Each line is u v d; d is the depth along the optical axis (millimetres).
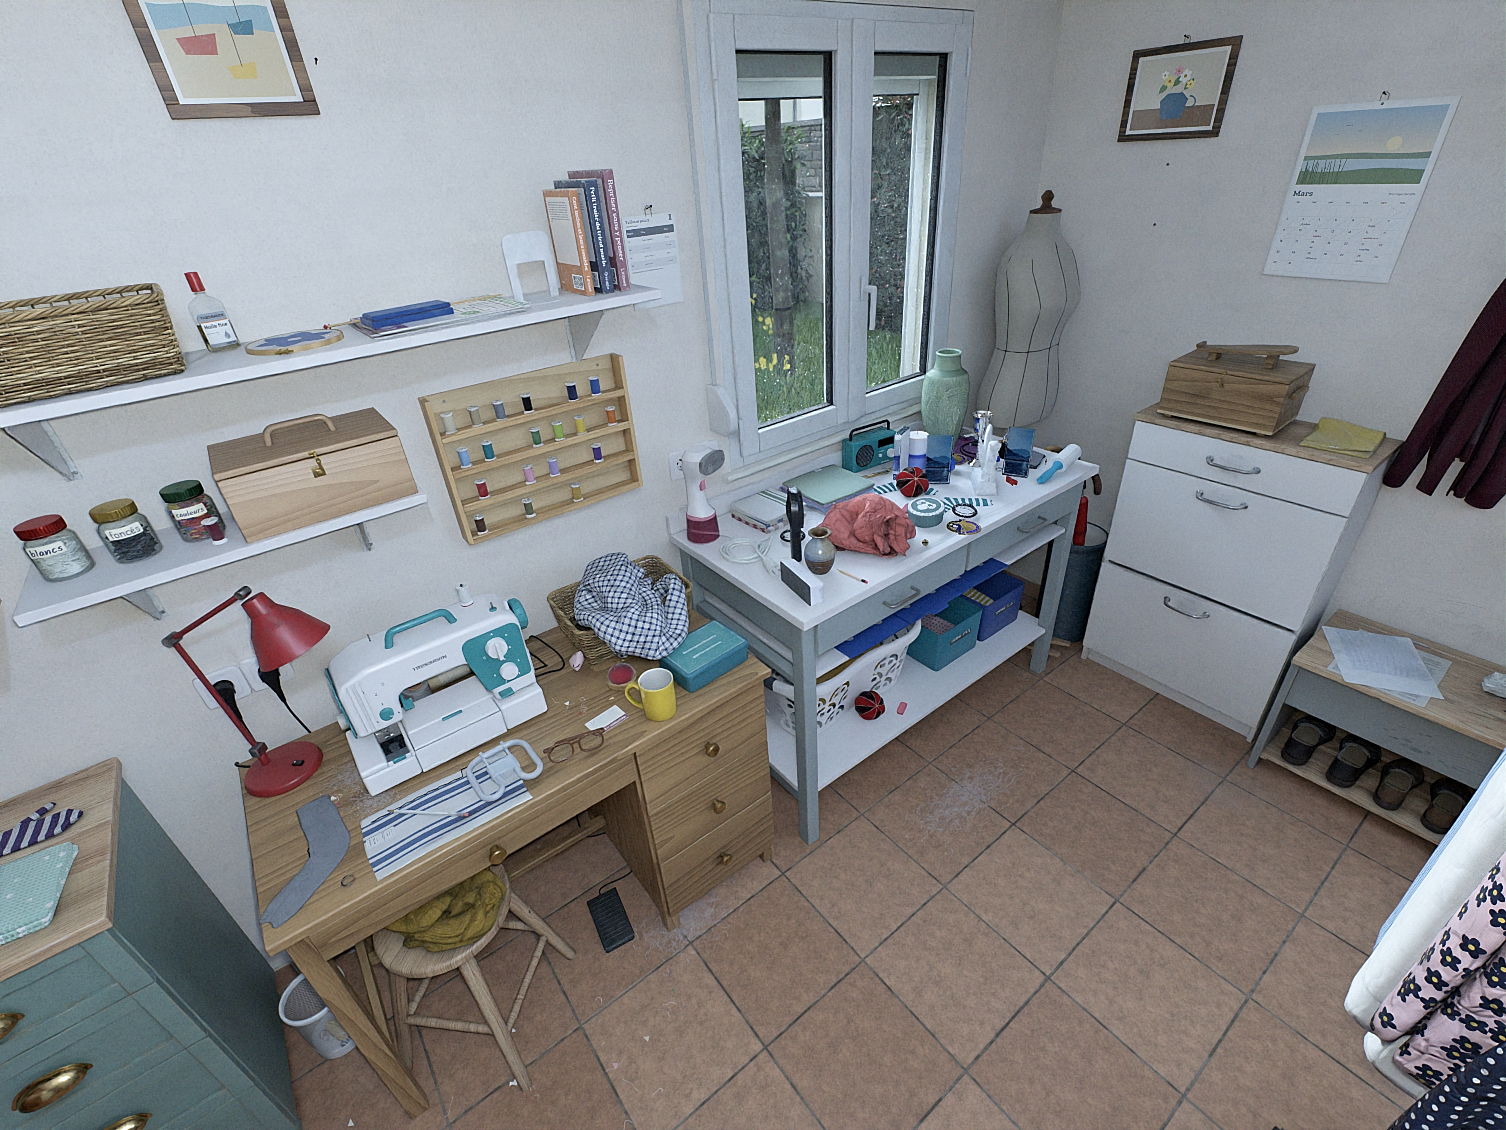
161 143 1116
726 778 1763
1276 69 1867
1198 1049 1586
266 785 1442
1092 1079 1550
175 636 1311
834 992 1745
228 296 1240
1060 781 2262
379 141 1286
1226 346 2072
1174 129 2093
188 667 1427
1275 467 1977
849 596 1705
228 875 1646
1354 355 1954
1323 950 1754
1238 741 2356
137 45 1060
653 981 1798
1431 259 1764
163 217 1150
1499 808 742
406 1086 1512
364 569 1567
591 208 1380
